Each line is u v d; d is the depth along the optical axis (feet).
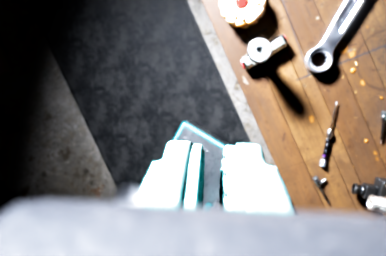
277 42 1.468
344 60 1.487
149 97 4.673
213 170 4.168
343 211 1.584
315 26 1.489
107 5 4.600
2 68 4.824
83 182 5.083
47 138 5.091
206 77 4.480
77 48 4.773
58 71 4.893
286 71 1.541
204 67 4.464
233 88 4.440
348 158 1.545
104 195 5.046
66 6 4.718
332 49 1.451
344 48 1.480
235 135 4.518
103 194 5.047
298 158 1.589
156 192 0.209
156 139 4.744
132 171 4.894
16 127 5.168
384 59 1.455
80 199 5.136
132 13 4.546
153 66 4.597
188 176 0.231
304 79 1.531
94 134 4.919
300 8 1.490
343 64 1.490
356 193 1.478
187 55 4.484
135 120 4.769
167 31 4.489
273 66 1.549
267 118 1.589
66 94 4.923
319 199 1.598
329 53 1.441
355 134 1.524
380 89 1.476
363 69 1.477
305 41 1.507
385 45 1.447
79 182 5.096
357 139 1.525
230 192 0.215
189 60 4.489
